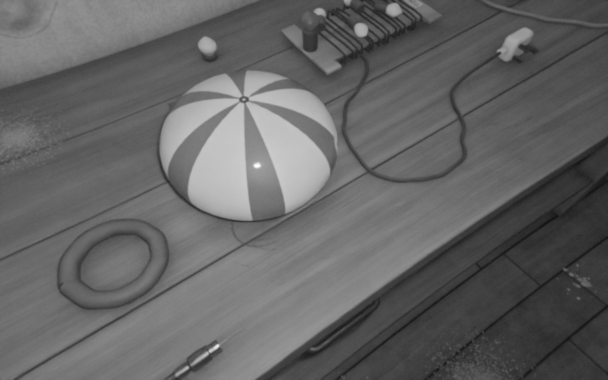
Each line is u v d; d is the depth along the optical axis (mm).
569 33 808
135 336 504
